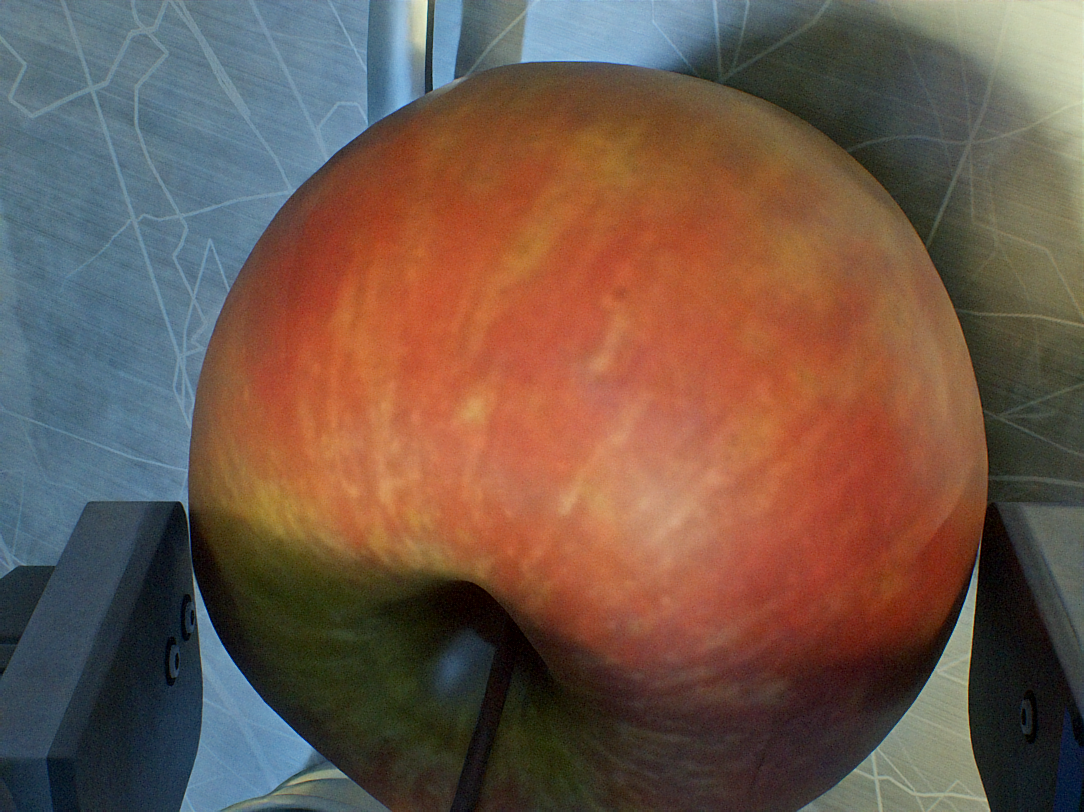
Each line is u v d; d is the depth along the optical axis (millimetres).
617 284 130
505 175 136
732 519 128
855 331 135
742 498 128
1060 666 130
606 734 138
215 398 143
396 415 131
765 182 138
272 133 203
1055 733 132
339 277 135
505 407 129
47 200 219
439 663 147
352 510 134
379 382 132
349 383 133
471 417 129
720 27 178
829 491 131
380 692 146
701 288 131
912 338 139
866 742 144
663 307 130
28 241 222
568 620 131
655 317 129
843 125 176
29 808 123
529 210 133
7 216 222
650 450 127
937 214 175
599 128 139
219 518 144
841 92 175
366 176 140
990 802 153
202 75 205
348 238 137
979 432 147
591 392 128
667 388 128
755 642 131
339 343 133
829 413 131
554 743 143
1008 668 146
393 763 149
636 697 133
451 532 132
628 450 127
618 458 127
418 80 182
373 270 134
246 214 207
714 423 128
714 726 135
